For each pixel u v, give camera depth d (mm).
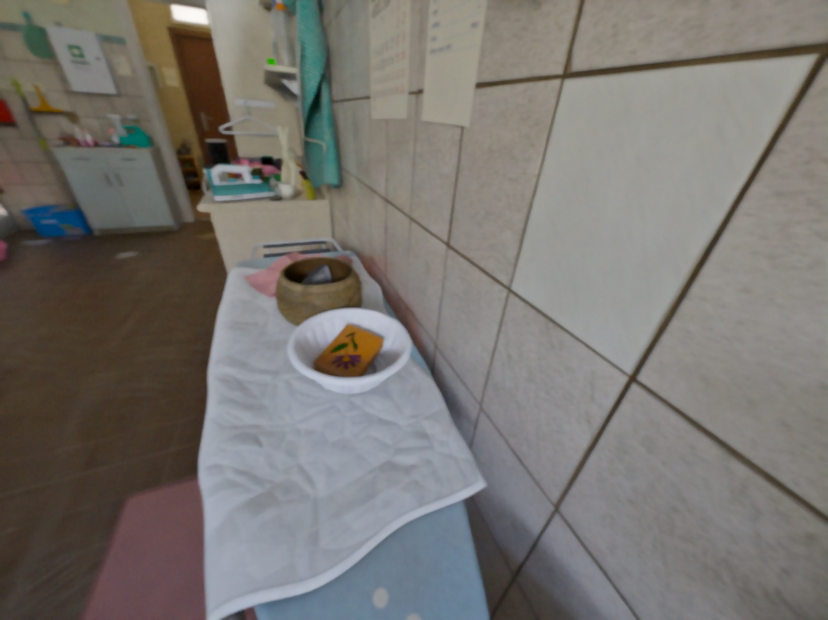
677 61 189
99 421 1373
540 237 309
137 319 2031
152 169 3126
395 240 714
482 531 535
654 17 194
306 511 324
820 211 147
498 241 371
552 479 349
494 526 492
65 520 1045
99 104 3014
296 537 302
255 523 306
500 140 340
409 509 334
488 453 473
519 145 316
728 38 166
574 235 273
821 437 158
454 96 405
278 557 286
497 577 510
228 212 1351
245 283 729
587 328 275
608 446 275
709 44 173
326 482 354
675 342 213
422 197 545
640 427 245
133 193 3162
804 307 156
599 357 270
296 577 277
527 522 407
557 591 372
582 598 335
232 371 486
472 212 412
